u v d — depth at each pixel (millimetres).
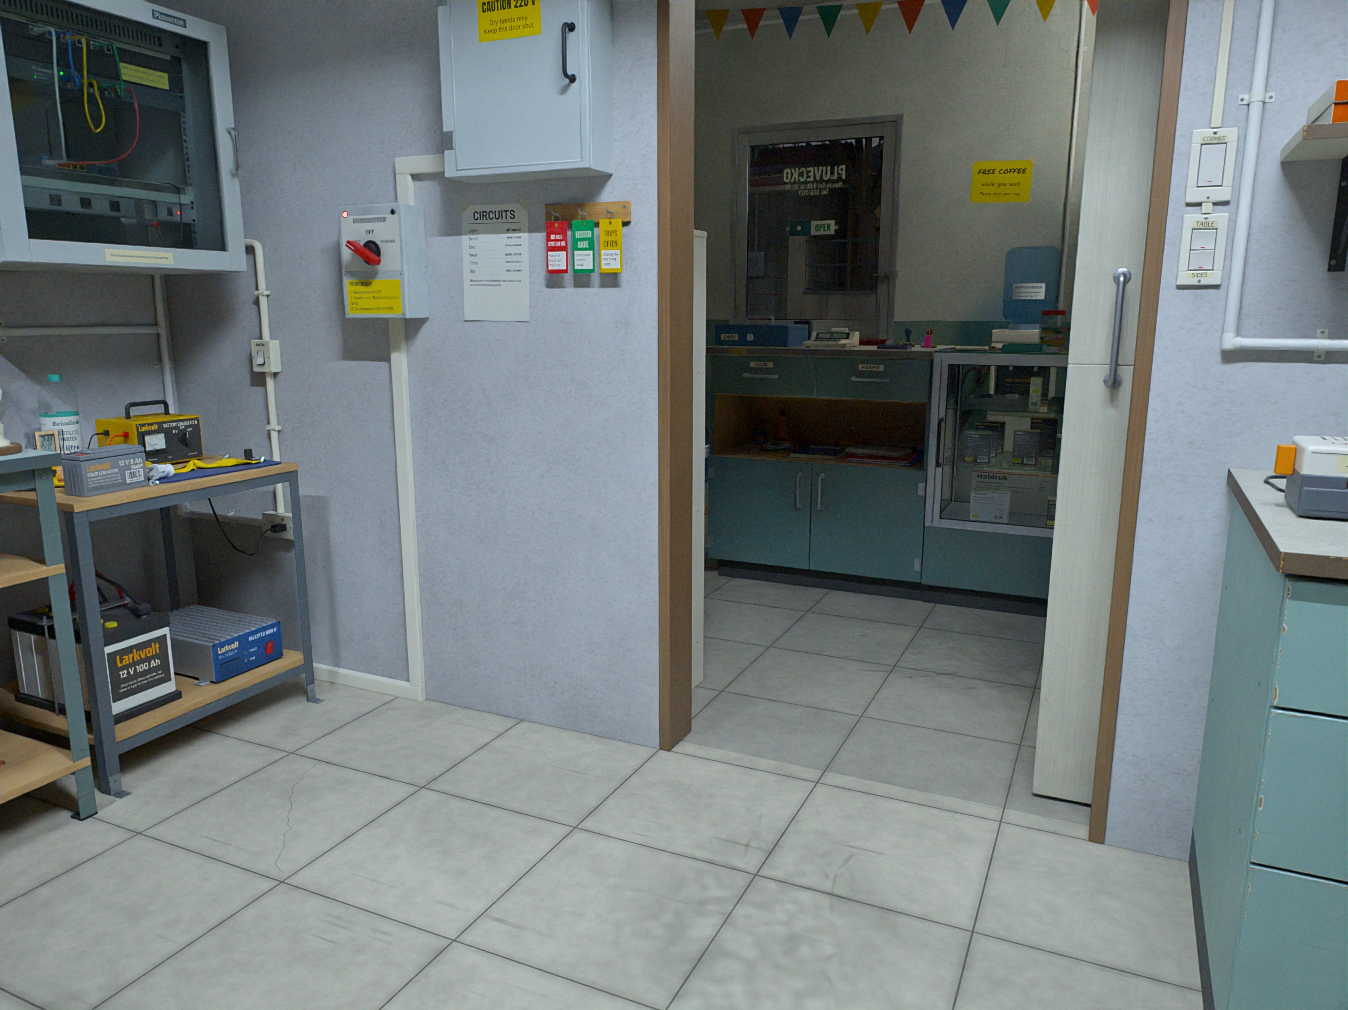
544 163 2055
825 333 3607
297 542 2530
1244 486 1525
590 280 2183
